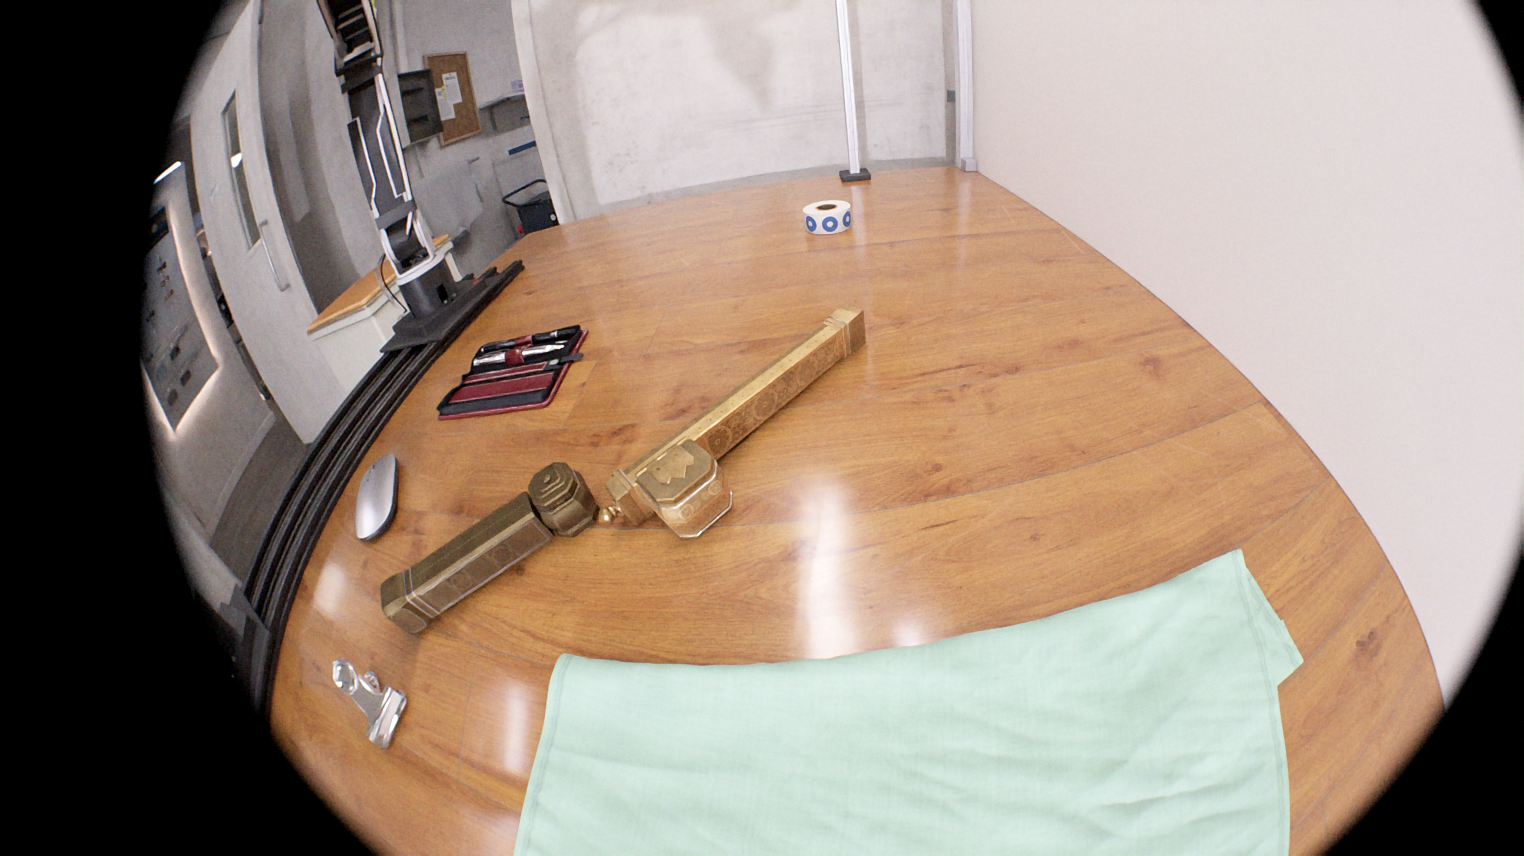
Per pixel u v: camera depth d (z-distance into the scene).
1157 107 0.326
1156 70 0.308
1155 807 0.064
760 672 0.147
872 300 0.425
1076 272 0.447
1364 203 0.130
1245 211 0.251
